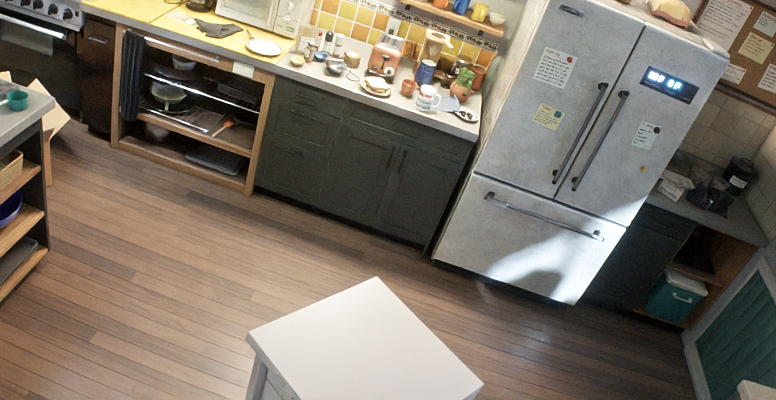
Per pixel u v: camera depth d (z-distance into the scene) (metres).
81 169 3.340
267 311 2.911
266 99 3.188
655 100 2.673
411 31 3.507
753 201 3.334
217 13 3.314
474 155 3.227
